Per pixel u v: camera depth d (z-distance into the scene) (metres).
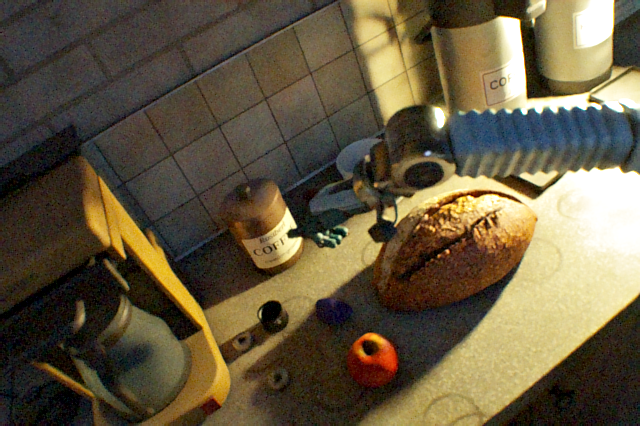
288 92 0.926
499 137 0.481
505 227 0.661
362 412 0.618
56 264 0.490
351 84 0.979
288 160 0.996
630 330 0.754
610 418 0.944
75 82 0.757
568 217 0.727
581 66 0.895
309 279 0.823
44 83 0.736
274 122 0.942
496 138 0.480
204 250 0.978
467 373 0.608
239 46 0.852
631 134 0.472
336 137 1.022
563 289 0.644
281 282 0.840
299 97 0.941
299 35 0.882
